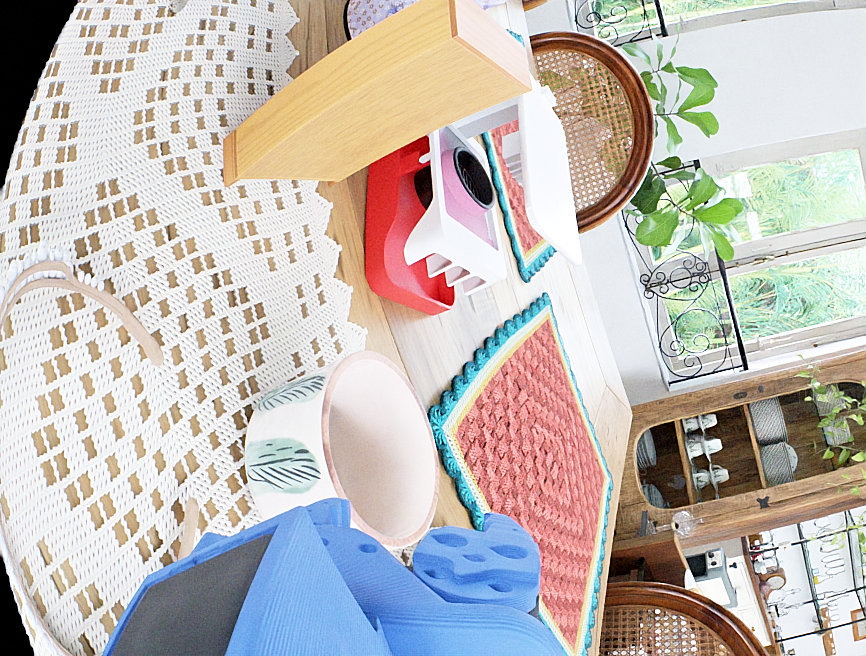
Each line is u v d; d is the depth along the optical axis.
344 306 0.263
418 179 0.318
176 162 0.111
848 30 2.407
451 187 0.322
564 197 0.373
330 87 0.149
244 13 0.131
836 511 2.790
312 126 0.159
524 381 0.553
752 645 0.684
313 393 0.161
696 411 2.738
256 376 0.177
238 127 0.145
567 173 0.395
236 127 0.154
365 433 0.230
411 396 0.225
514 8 0.705
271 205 0.193
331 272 0.252
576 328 0.821
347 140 0.197
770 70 2.477
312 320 0.230
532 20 2.233
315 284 0.238
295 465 0.151
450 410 0.375
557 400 0.646
